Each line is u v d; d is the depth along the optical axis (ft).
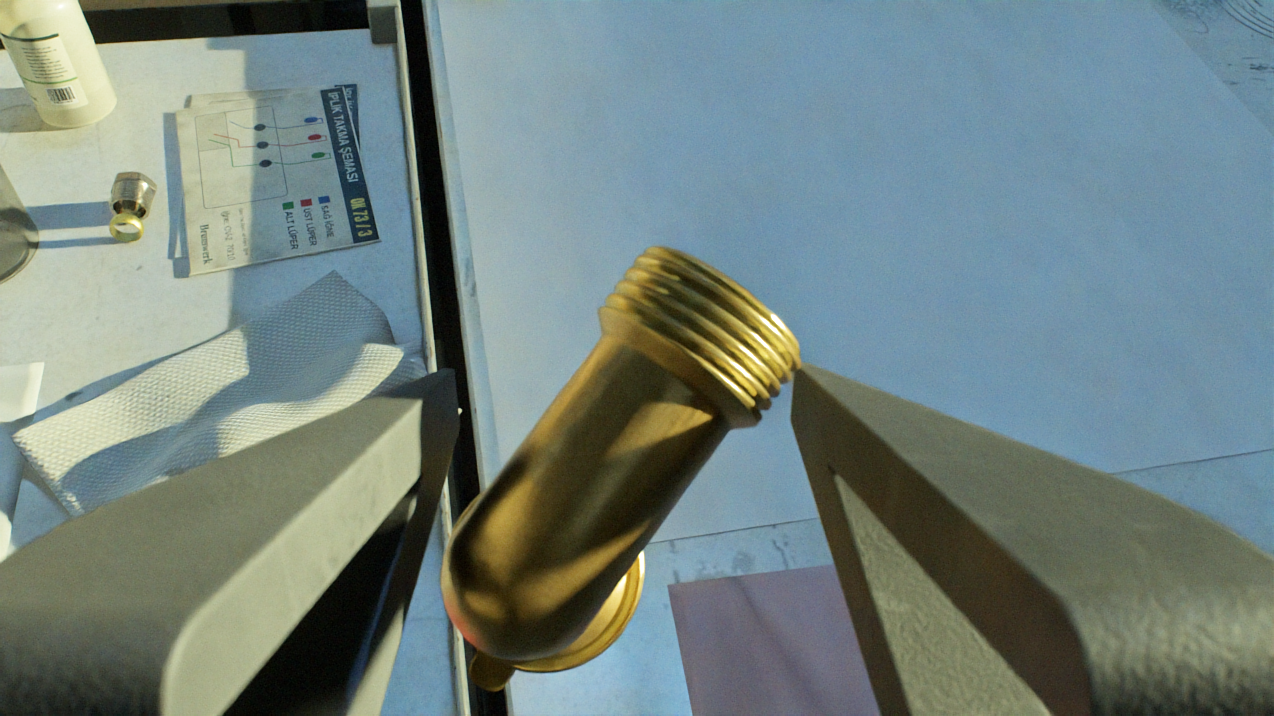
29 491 1.570
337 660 0.365
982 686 0.358
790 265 2.084
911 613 0.379
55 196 1.967
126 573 0.258
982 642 0.371
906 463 0.336
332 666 0.363
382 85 2.242
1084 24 2.711
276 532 0.286
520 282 2.008
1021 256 2.144
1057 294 2.081
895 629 0.374
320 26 6.083
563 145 2.272
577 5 2.617
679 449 0.422
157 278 1.854
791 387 1.887
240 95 2.183
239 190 1.997
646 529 0.426
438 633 1.470
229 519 0.293
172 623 0.237
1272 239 2.226
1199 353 2.004
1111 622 0.236
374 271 1.898
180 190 1.999
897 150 2.335
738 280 2.048
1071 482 0.312
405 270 1.905
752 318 0.417
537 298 1.984
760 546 1.683
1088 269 2.132
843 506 0.413
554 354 1.900
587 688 1.516
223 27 3.365
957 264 2.117
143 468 1.577
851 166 2.290
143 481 1.538
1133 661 0.232
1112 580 0.249
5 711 0.227
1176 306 2.081
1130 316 2.055
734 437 1.809
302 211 1.972
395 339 1.801
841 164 2.292
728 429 0.442
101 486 1.560
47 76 1.985
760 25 2.613
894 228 2.172
